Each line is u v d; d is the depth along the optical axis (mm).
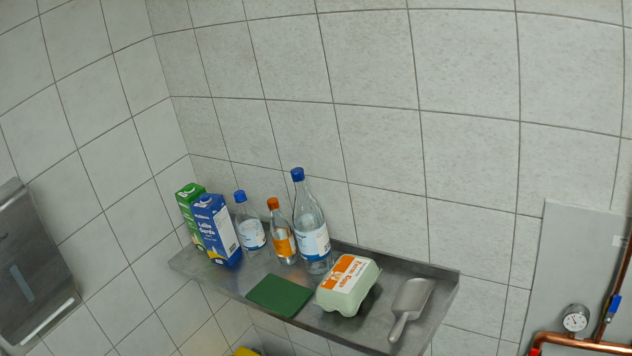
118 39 1088
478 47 705
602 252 726
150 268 1309
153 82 1221
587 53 589
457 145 830
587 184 701
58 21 909
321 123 999
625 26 517
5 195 784
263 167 1196
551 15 596
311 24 874
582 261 764
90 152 1082
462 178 860
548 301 861
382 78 849
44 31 880
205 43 1077
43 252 867
